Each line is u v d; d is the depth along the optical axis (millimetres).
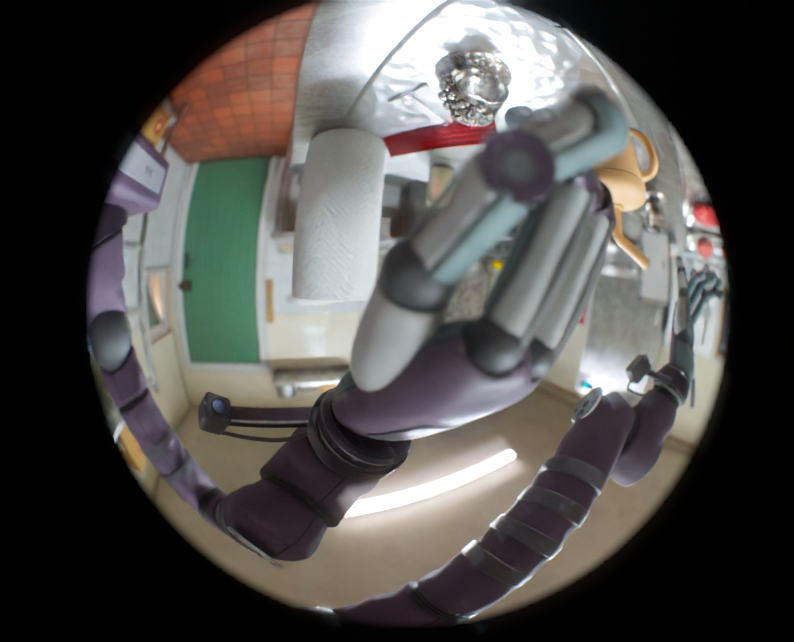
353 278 287
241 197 1717
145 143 76
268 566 485
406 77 147
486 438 2006
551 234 52
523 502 136
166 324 1471
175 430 1213
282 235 1414
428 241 58
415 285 61
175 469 164
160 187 159
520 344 57
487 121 137
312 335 2234
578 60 63
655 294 344
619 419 141
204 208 1557
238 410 110
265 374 2079
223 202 1642
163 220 1180
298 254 280
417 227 62
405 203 2405
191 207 1480
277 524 85
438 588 79
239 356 1944
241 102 808
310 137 260
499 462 1575
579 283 64
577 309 65
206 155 1313
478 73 118
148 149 90
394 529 1009
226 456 1278
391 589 534
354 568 664
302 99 168
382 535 951
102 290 91
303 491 121
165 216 1200
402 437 99
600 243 61
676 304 164
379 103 193
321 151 251
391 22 72
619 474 127
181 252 1511
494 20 55
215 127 959
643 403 150
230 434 113
